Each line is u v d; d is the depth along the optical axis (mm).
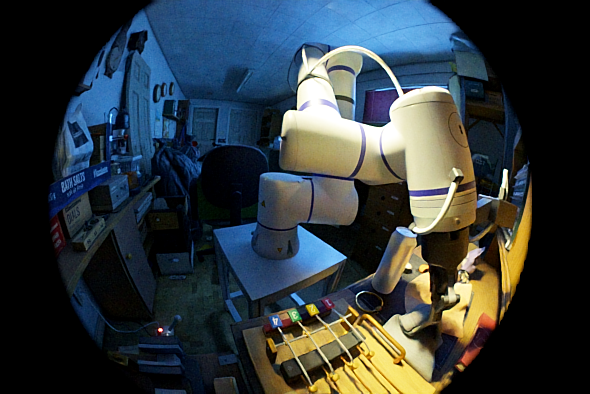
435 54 859
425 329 204
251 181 1001
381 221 1262
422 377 120
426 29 602
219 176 908
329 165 251
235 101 4558
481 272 376
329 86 324
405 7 480
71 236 239
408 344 186
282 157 245
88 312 324
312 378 161
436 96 122
